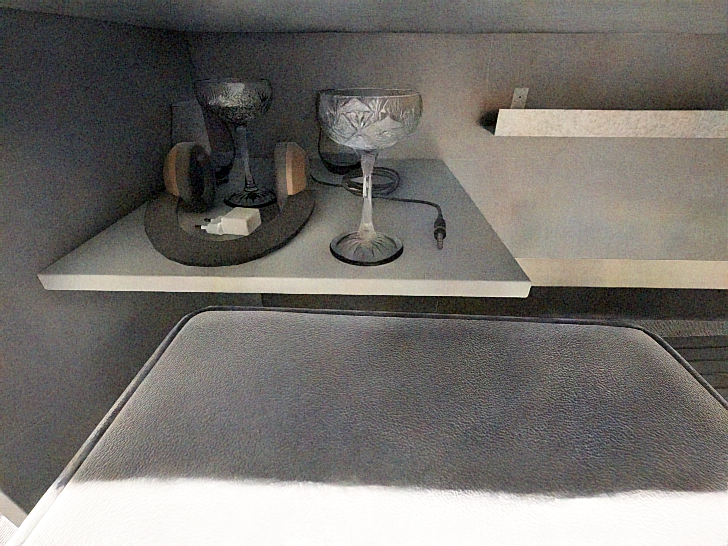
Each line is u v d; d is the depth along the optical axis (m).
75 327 0.360
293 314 0.329
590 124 0.553
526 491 0.203
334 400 0.238
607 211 0.720
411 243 0.369
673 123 0.549
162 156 0.509
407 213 0.439
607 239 0.754
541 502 0.197
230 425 0.223
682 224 0.732
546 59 0.578
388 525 0.182
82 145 0.365
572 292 0.998
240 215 0.381
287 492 0.191
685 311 1.026
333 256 0.344
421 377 0.267
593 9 0.281
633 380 0.259
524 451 0.223
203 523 0.178
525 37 0.563
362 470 0.202
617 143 0.647
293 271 0.320
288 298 1.032
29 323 0.310
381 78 0.598
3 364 0.288
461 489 0.201
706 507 0.183
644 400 0.245
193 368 0.267
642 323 1.020
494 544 0.180
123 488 0.194
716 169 0.669
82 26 0.363
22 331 0.304
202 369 0.264
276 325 0.306
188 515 0.181
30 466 0.313
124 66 0.427
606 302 1.014
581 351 0.287
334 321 0.321
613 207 0.715
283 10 0.297
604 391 0.252
